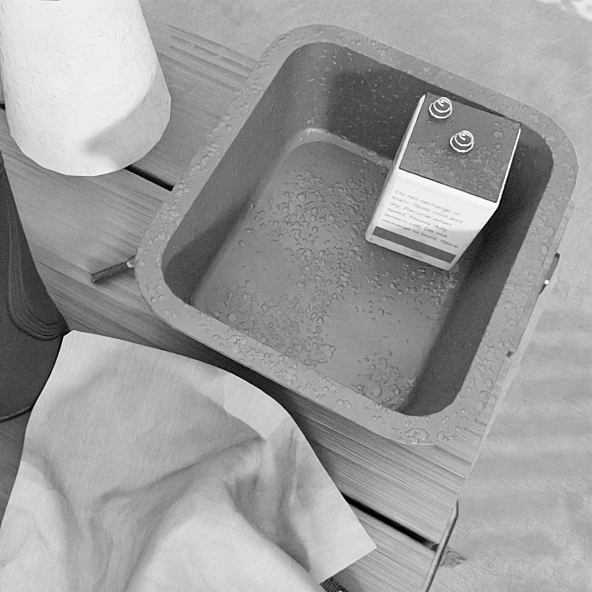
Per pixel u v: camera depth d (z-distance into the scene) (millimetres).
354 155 581
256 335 518
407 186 469
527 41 1485
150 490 460
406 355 515
